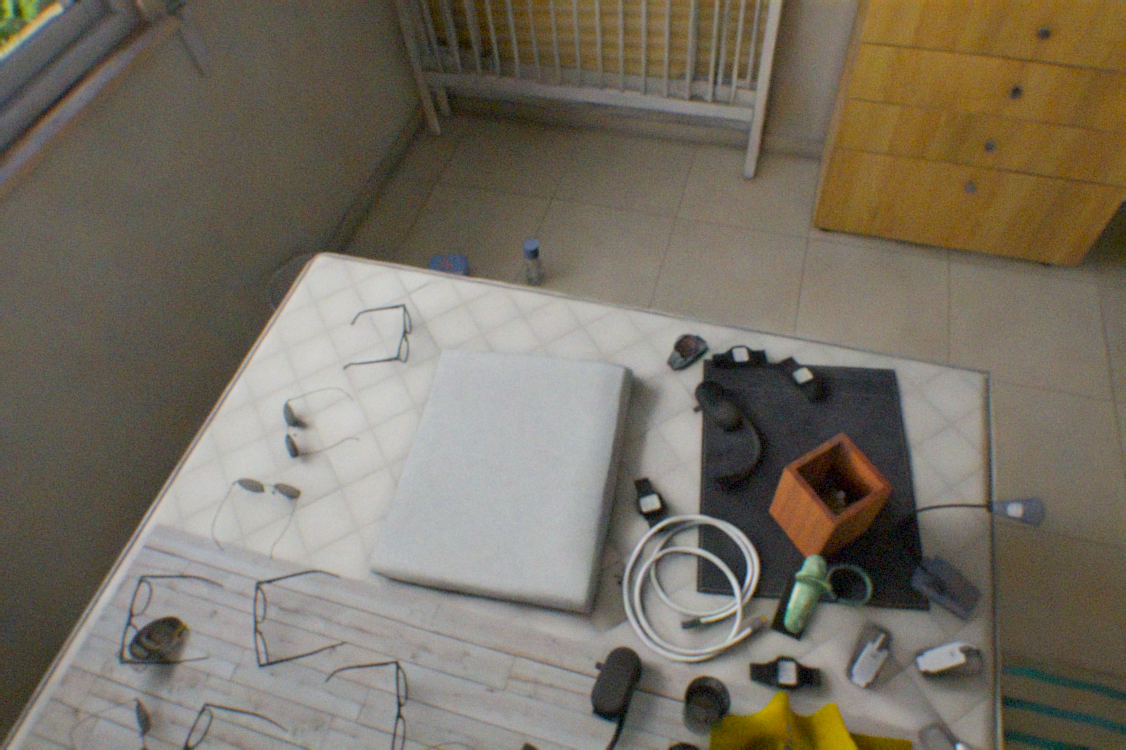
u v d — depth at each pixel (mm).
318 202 2311
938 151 1984
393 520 1222
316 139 2236
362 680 1108
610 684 1061
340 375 1441
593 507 1211
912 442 1284
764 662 1092
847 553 1174
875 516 1206
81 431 1610
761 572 1165
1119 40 1627
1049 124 1834
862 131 1999
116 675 1131
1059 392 2011
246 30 1858
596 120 2737
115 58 1502
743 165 2611
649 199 2540
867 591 1138
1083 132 1825
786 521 1175
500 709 1074
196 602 1192
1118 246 2298
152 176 1665
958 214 2131
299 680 1113
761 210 2478
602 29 2369
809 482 1183
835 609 1129
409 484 1259
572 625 1140
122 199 1598
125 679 1127
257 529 1263
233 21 1809
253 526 1267
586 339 1454
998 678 1064
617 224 2480
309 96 2161
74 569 1659
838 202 2217
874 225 2250
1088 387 2014
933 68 1802
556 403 1336
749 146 2463
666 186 2572
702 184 2567
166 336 1802
